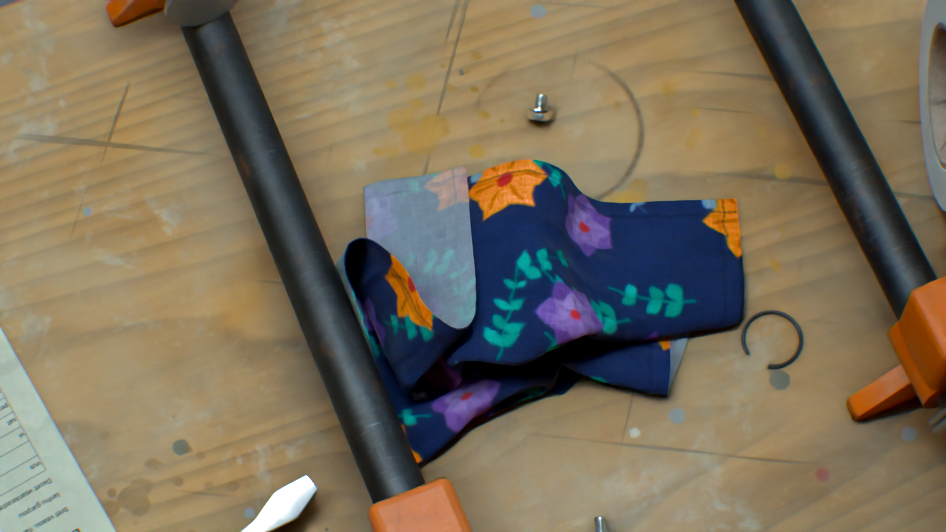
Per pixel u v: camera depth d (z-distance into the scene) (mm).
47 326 1165
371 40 1224
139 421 1144
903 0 1228
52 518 1125
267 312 1165
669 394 1145
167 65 1221
